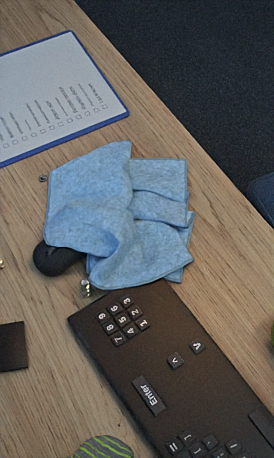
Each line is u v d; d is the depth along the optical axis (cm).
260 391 79.2
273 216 126.7
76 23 114.4
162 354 80.1
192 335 81.4
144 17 224.2
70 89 105.3
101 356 79.9
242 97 204.4
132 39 218.3
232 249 89.9
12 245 90.2
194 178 96.4
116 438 76.0
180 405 76.7
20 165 97.6
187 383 78.1
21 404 78.3
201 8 226.7
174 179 95.5
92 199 91.8
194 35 219.4
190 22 222.9
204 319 84.3
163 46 216.6
